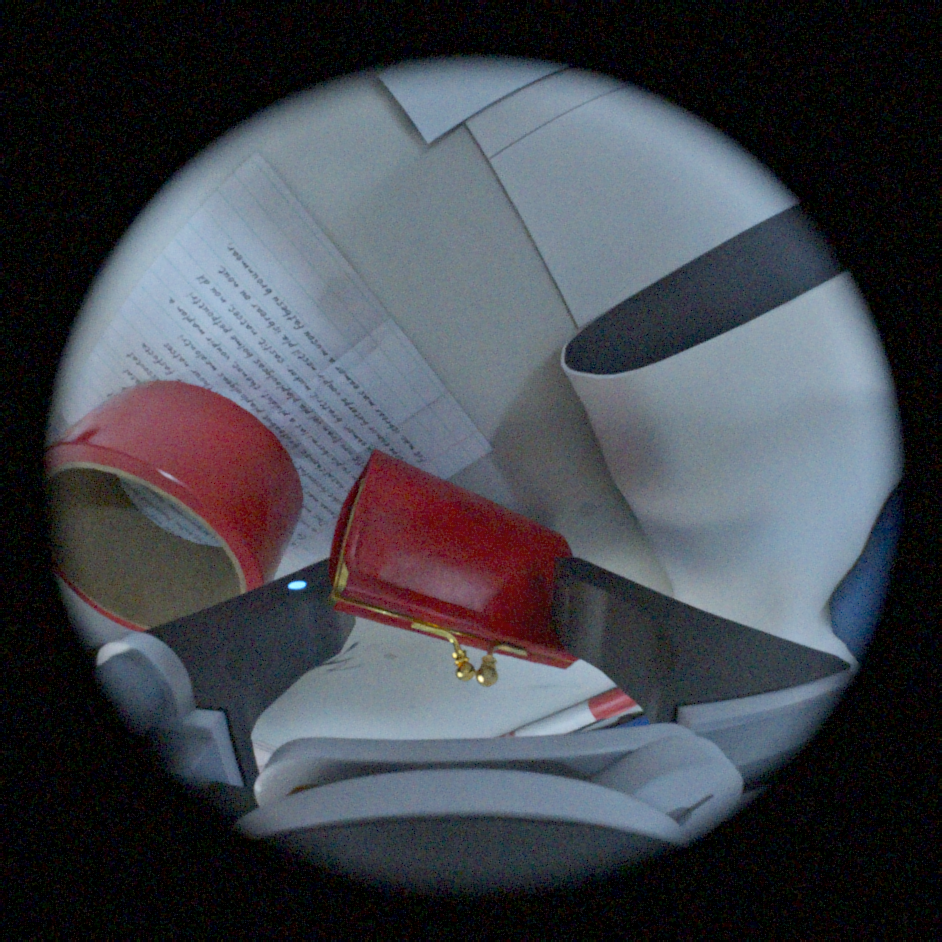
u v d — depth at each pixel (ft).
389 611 0.346
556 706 0.971
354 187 0.324
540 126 0.303
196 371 0.403
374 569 0.350
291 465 0.473
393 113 0.290
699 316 0.417
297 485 0.484
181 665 0.166
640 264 0.380
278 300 0.372
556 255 0.371
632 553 0.642
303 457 0.480
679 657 0.226
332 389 0.433
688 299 0.405
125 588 0.430
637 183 0.334
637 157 0.320
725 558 0.419
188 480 0.314
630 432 0.344
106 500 0.445
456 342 0.417
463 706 0.921
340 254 0.354
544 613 0.434
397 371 0.428
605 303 0.402
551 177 0.329
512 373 0.443
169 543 0.517
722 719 0.170
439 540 0.401
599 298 0.398
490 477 0.526
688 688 0.195
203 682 0.189
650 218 0.354
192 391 0.395
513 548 0.459
